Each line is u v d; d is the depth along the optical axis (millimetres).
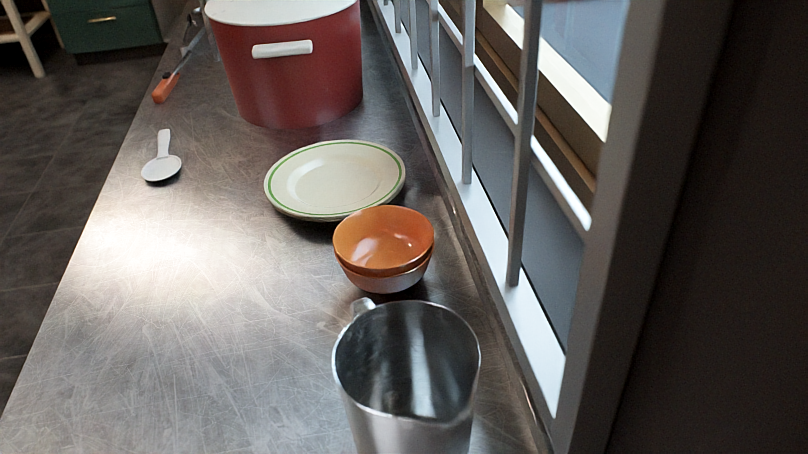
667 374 320
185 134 1101
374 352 523
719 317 265
